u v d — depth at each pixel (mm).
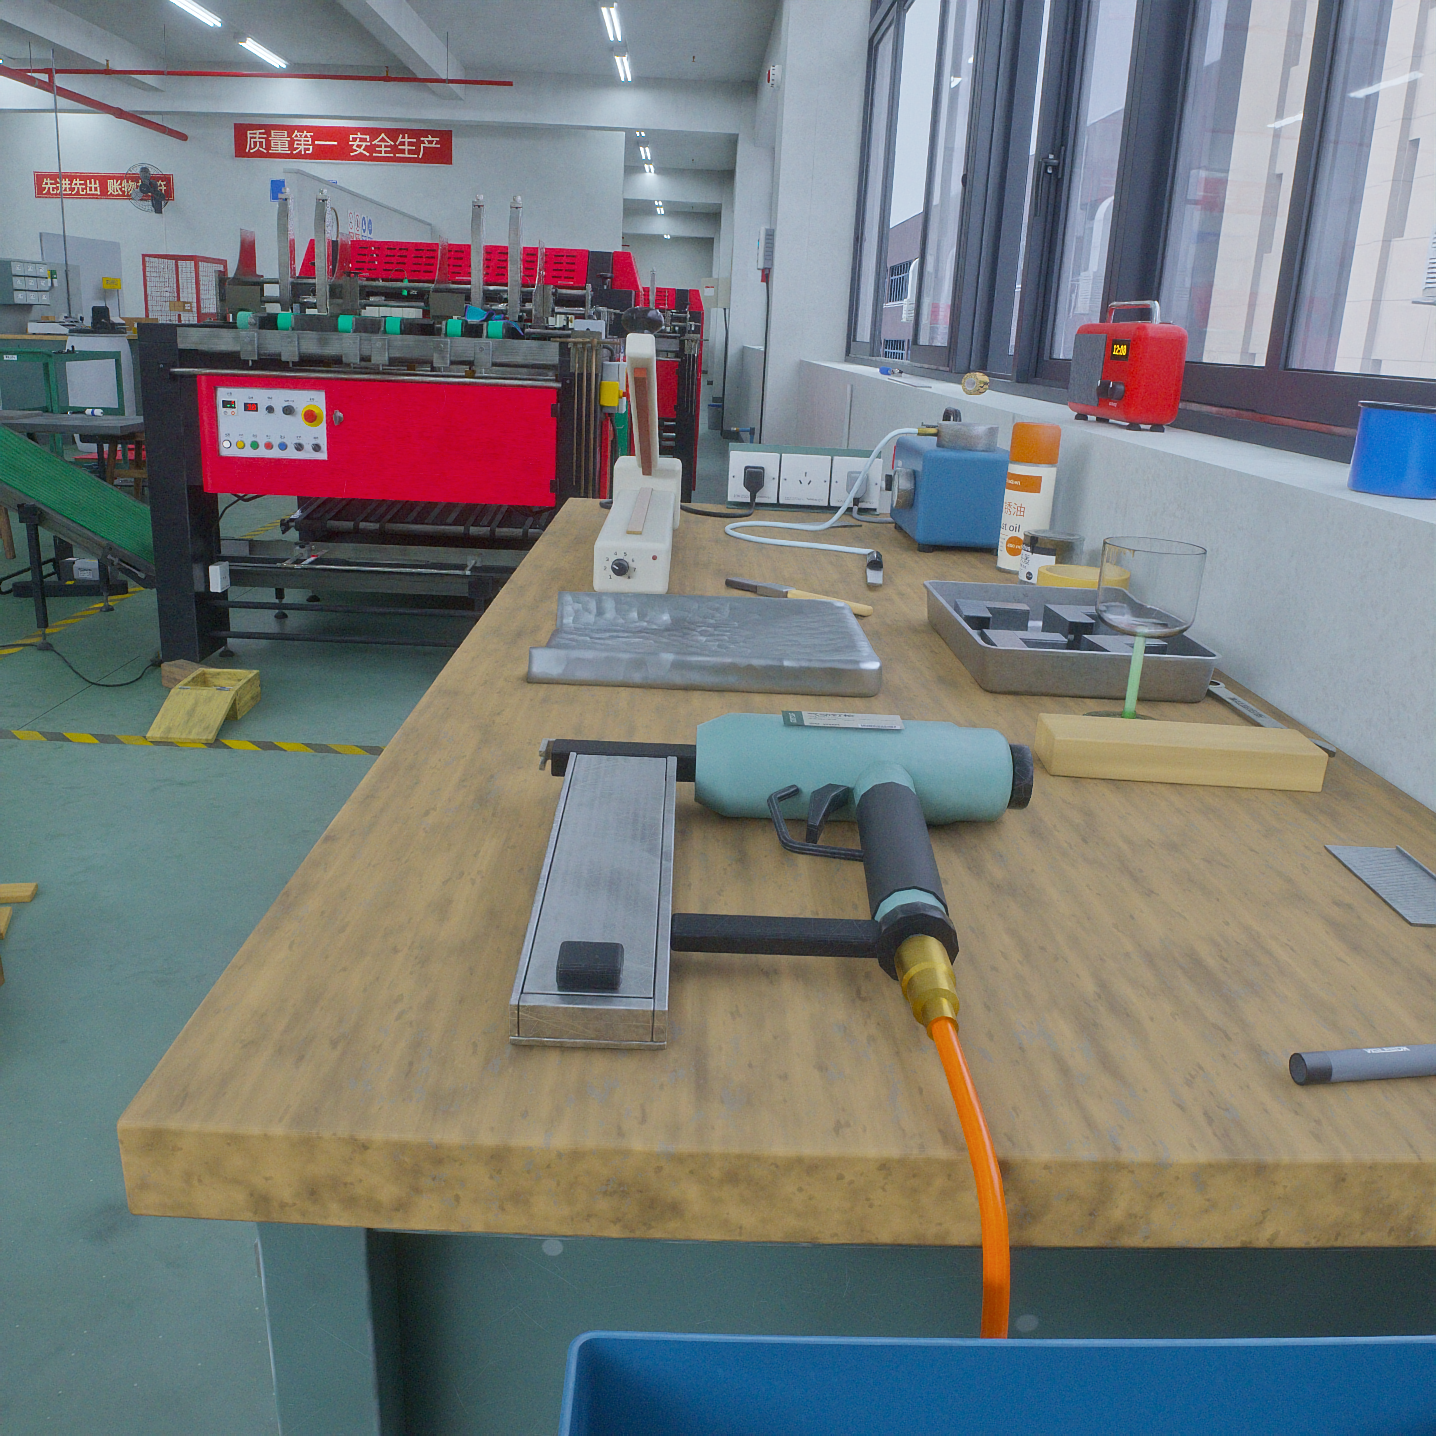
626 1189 461
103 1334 1340
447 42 10748
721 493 8819
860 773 738
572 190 14051
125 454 7588
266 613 4668
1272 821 810
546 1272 595
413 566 3900
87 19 10492
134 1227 1507
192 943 2210
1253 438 1667
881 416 3536
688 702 1005
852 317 6112
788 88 5816
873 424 3683
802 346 6189
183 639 3760
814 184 5953
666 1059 511
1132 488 1519
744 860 709
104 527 4060
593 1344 354
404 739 881
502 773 825
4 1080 1778
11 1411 1229
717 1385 360
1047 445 1597
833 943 573
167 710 3309
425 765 832
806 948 574
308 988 549
